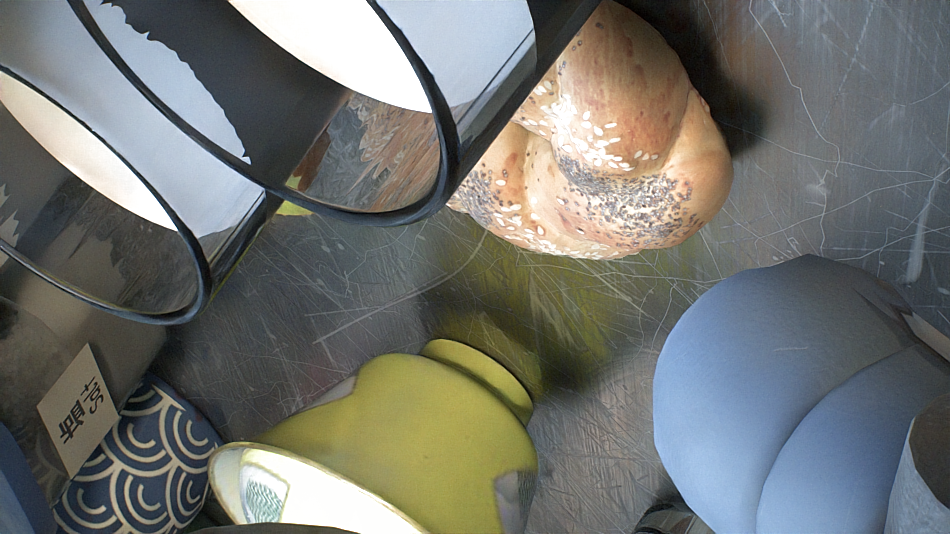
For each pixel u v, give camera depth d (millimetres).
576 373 585
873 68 419
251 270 647
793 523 119
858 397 119
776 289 127
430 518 553
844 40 417
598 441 610
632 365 564
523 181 476
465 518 563
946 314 470
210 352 715
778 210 474
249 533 80
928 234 451
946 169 431
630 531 645
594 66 433
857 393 119
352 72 278
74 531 730
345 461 557
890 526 113
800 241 478
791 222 474
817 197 462
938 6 395
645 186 451
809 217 469
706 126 448
